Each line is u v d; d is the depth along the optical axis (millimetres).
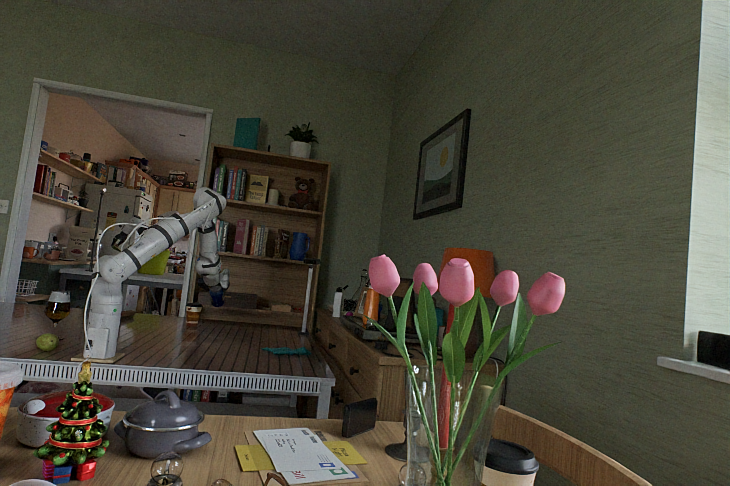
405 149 3066
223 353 1788
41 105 3027
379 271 492
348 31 2987
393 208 3174
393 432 955
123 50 3116
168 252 4510
